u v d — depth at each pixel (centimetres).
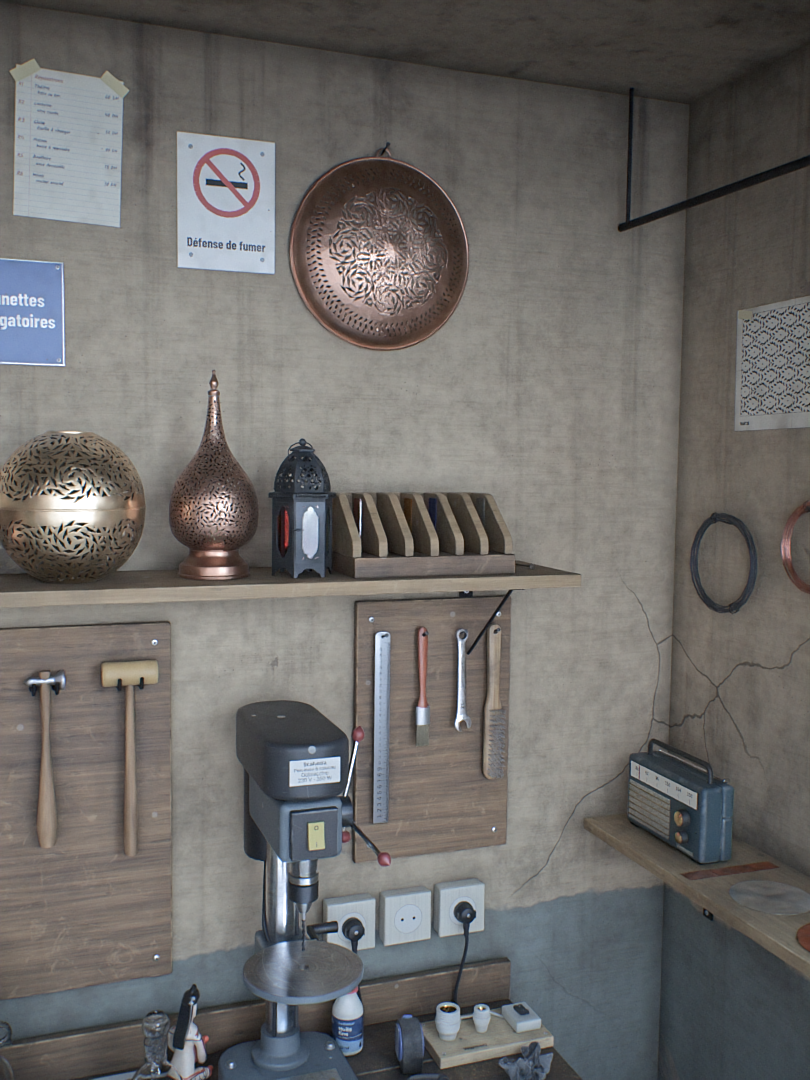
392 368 174.7
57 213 154.9
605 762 195.0
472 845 184.8
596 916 196.9
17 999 161.8
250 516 152.5
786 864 169.5
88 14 154.0
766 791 173.7
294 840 142.8
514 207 180.0
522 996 192.8
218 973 172.5
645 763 181.8
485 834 185.5
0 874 157.8
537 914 192.5
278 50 164.2
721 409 183.0
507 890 189.9
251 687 170.7
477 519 166.0
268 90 164.1
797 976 167.5
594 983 197.9
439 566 159.8
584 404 187.6
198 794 169.1
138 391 160.9
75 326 157.1
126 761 159.7
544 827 191.6
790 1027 169.2
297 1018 165.0
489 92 176.8
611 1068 200.8
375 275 167.1
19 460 140.6
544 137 180.9
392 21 155.2
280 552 162.0
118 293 158.8
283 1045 162.0
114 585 144.2
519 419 183.4
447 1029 171.3
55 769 159.3
